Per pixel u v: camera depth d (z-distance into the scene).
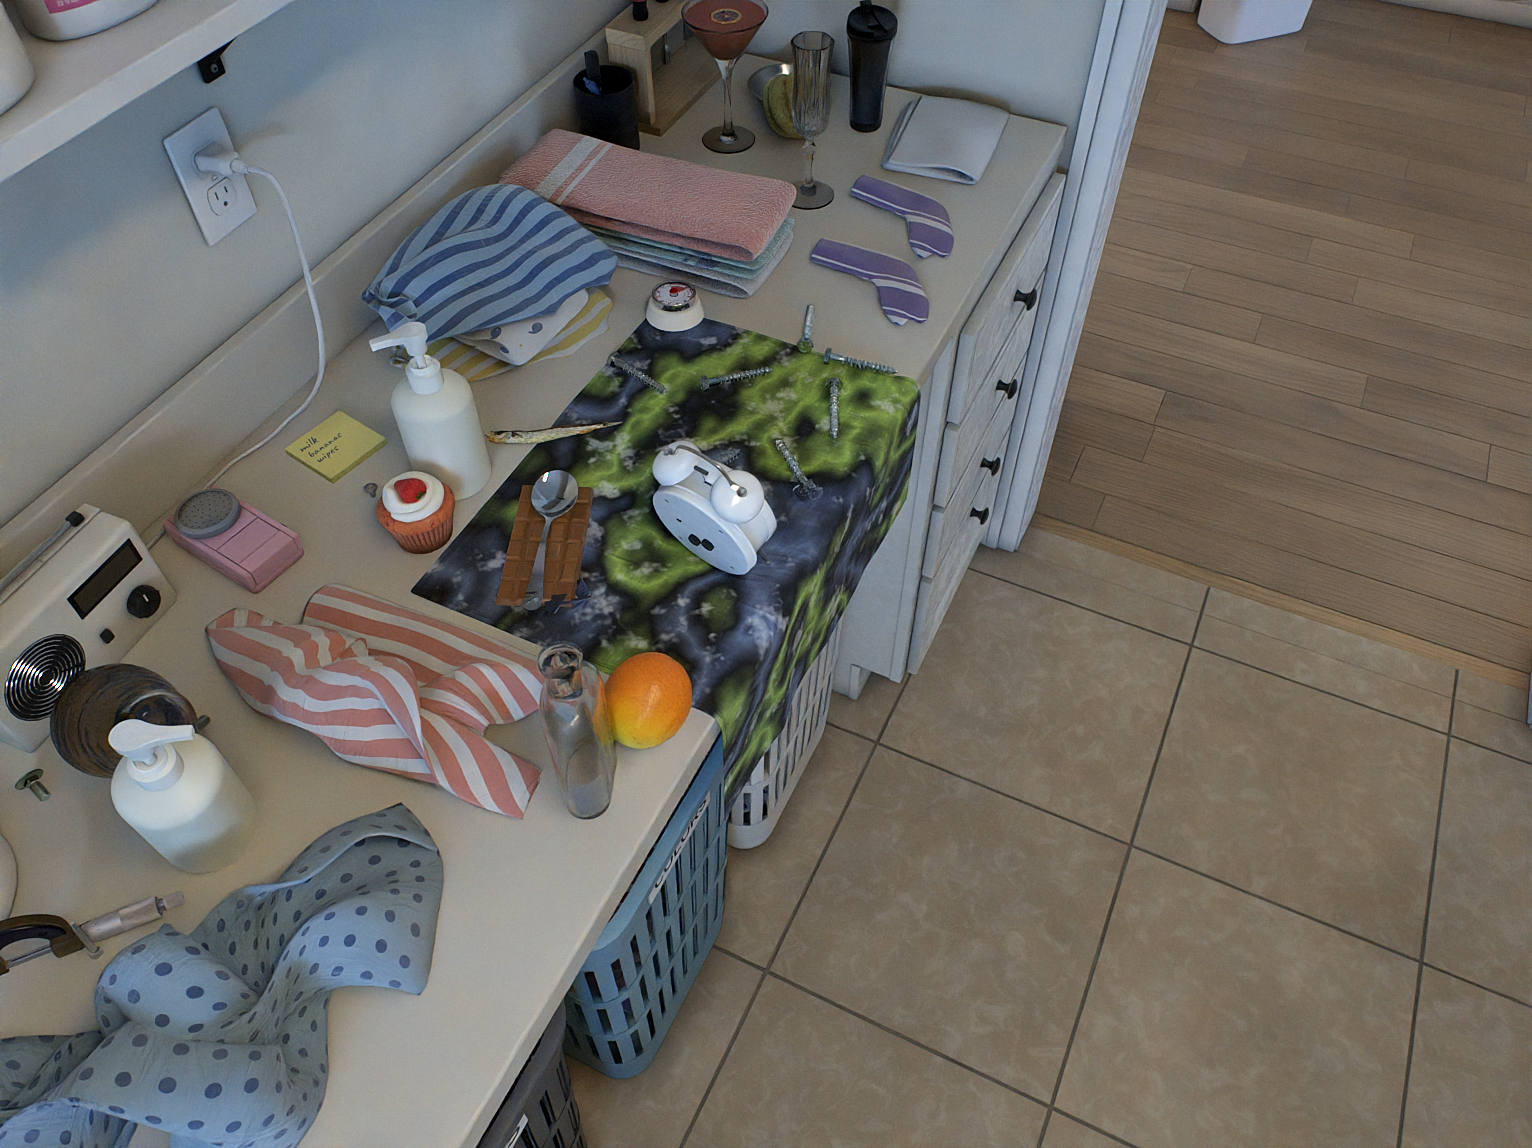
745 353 1.345
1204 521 2.398
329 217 1.292
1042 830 1.955
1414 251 2.989
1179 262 2.968
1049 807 1.982
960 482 1.750
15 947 0.900
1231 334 2.782
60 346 1.042
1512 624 2.222
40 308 1.012
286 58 1.164
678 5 1.603
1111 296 2.881
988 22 1.623
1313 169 3.238
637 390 1.306
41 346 1.025
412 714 0.951
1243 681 2.144
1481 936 1.831
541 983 0.879
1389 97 3.485
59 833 0.962
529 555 1.140
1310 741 2.061
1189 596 2.273
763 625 1.090
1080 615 2.245
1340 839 1.939
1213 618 2.237
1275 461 2.508
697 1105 1.681
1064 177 1.682
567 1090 1.326
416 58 1.333
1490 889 1.881
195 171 1.104
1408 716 2.092
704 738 1.019
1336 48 3.682
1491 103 3.457
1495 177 3.204
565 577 1.122
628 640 1.083
